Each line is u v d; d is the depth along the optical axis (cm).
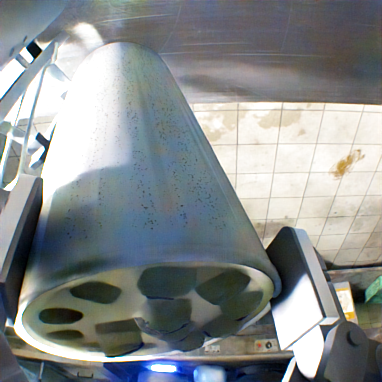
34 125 149.9
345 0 36.0
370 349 8.4
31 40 33.7
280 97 48.1
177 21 39.6
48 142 31.5
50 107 49.4
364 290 240.3
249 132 153.7
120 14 38.6
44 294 7.5
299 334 9.0
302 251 10.0
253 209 196.0
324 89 46.6
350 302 215.8
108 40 41.4
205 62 44.2
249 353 182.2
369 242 223.5
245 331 191.5
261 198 188.5
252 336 189.4
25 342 190.5
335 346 7.5
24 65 33.0
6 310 6.6
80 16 38.5
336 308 9.2
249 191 184.3
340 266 248.9
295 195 186.2
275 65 44.2
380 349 8.2
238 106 143.0
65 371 204.8
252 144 159.1
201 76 45.9
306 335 8.9
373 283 229.1
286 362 185.6
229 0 37.3
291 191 183.8
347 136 153.2
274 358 176.2
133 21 39.5
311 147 159.4
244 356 178.0
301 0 36.7
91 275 7.2
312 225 207.6
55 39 34.9
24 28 27.2
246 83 46.6
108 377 204.9
